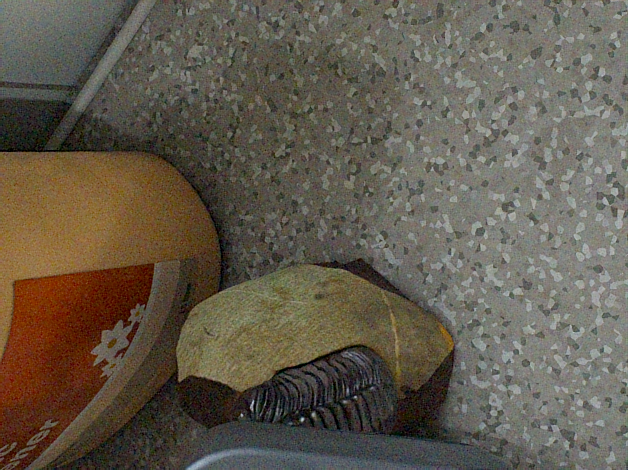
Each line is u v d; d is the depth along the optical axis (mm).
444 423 366
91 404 390
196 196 406
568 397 342
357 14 373
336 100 380
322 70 382
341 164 380
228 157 406
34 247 334
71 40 424
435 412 367
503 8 345
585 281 337
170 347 400
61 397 369
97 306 354
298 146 389
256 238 402
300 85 387
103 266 355
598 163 332
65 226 347
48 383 356
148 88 424
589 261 336
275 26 391
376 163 373
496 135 349
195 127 413
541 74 340
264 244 400
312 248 389
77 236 349
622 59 326
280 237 396
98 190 369
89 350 361
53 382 358
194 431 423
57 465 435
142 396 418
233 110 403
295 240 393
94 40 433
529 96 342
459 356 361
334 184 382
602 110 330
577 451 342
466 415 361
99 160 385
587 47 332
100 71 433
